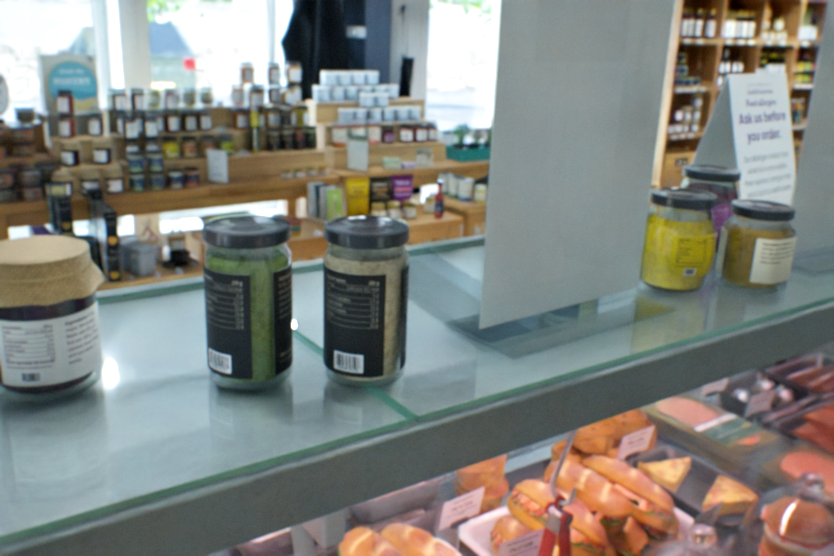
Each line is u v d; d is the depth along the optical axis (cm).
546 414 65.1
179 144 378.3
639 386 71.1
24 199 327.5
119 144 363.1
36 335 54.6
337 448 54.6
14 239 58.1
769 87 111.2
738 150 106.2
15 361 55.0
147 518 47.4
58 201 317.0
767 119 110.8
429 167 436.2
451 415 59.7
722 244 87.4
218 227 57.5
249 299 57.0
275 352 59.2
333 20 457.1
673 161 636.8
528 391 63.9
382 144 436.7
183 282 82.1
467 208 411.0
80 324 56.5
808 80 710.7
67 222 321.0
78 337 56.5
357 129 421.0
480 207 414.1
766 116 110.6
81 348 56.9
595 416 68.8
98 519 46.2
